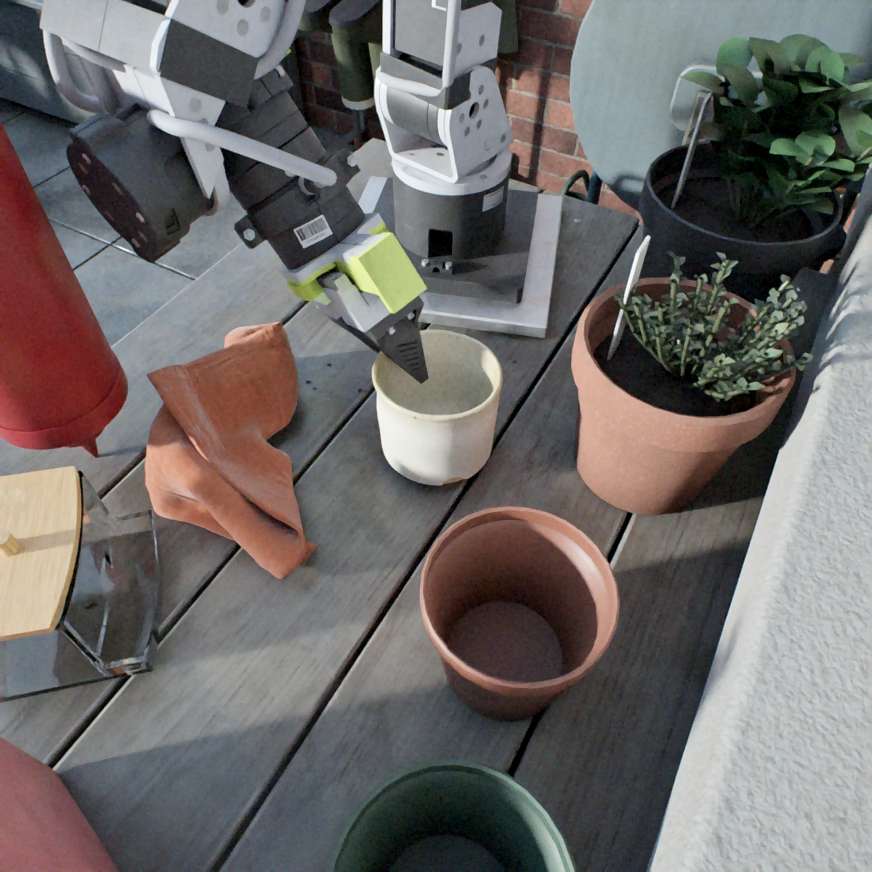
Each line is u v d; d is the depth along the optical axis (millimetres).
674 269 396
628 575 418
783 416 499
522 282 549
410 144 540
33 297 340
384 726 361
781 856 214
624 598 408
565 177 2161
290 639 390
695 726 287
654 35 657
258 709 366
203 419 443
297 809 336
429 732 359
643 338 376
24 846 231
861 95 396
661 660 384
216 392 460
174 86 297
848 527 290
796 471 315
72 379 380
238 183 368
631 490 423
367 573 417
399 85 463
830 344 375
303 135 367
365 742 356
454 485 459
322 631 394
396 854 313
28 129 2485
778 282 466
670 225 453
